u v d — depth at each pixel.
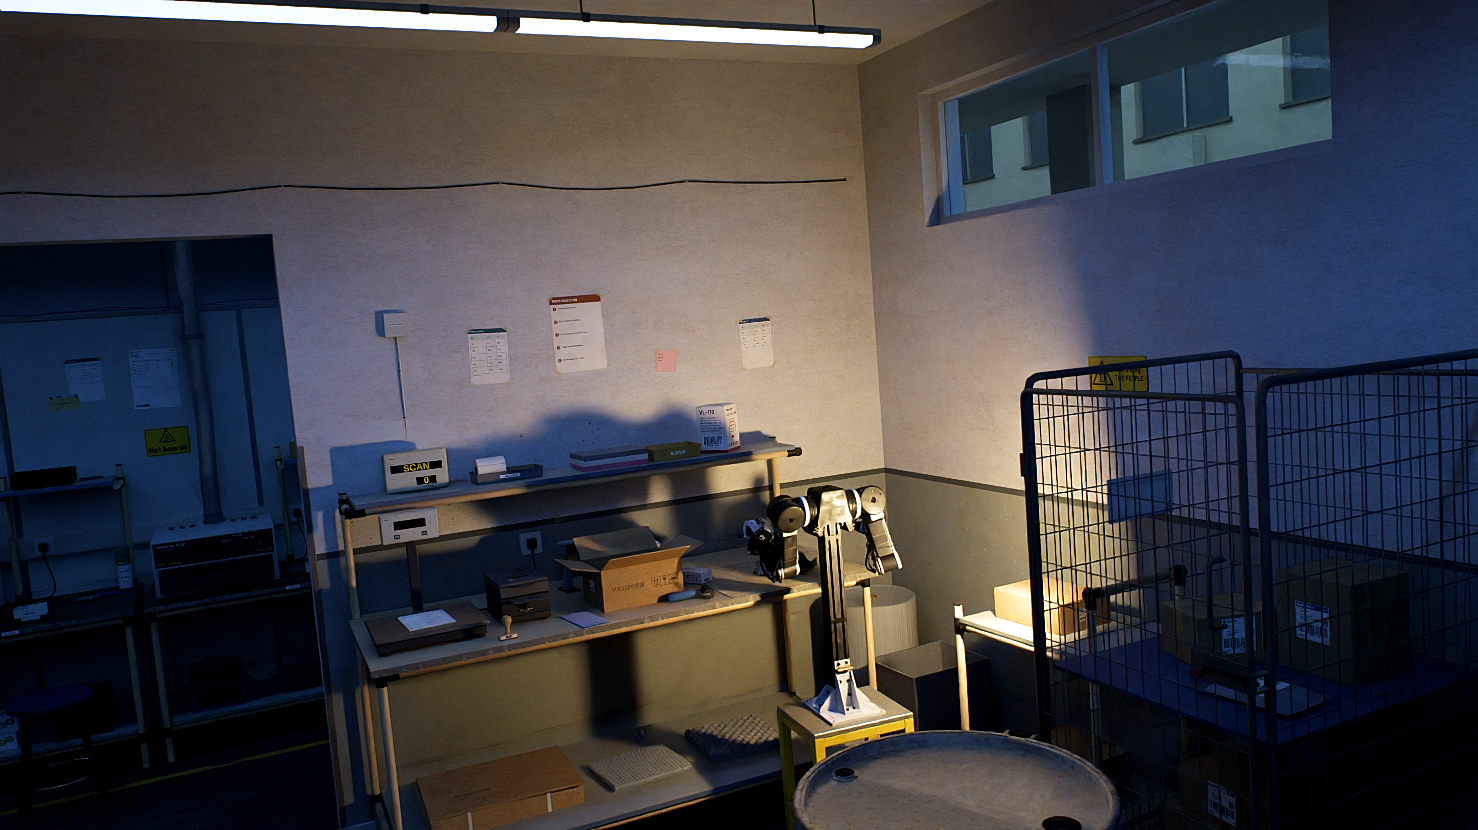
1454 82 2.486
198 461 5.475
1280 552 3.044
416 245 3.951
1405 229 2.626
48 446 5.193
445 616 3.551
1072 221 3.641
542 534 4.207
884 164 4.615
